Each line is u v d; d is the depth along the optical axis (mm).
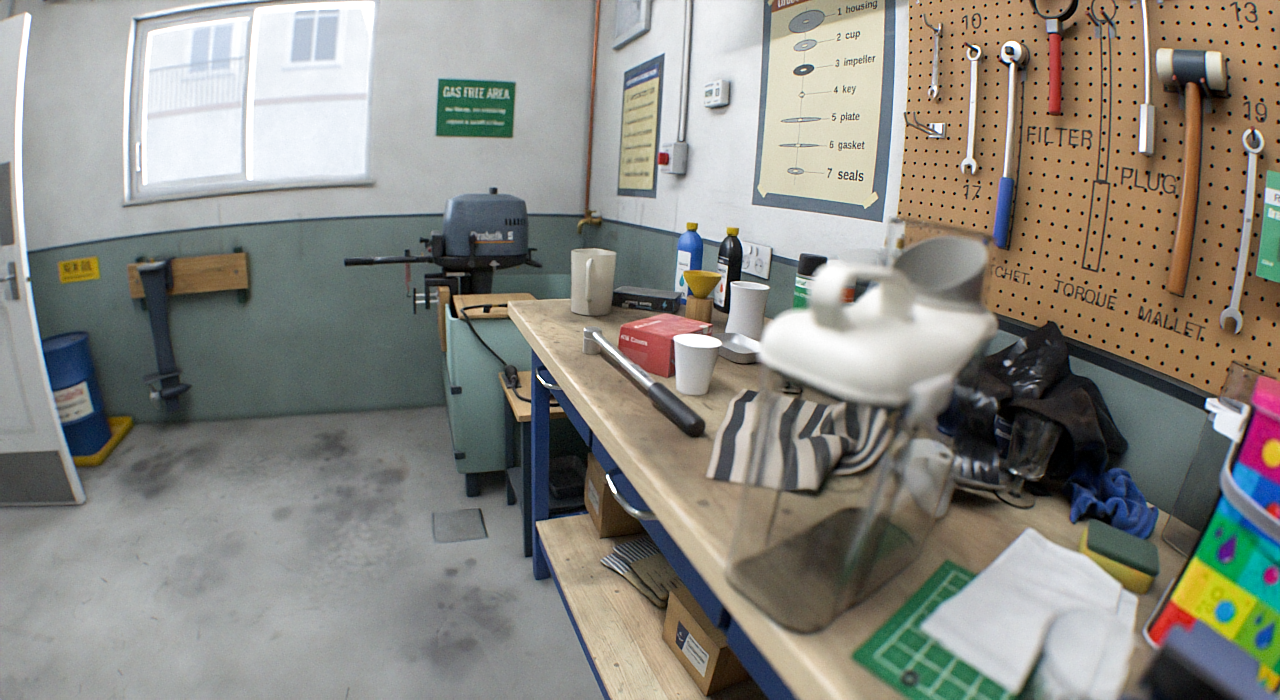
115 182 1838
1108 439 504
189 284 2110
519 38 2371
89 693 784
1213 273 365
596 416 726
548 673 1246
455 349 1800
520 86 2463
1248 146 273
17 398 1256
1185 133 349
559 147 2640
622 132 2232
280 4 1936
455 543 1749
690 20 1578
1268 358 293
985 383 542
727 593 418
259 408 2502
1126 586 328
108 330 2037
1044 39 538
